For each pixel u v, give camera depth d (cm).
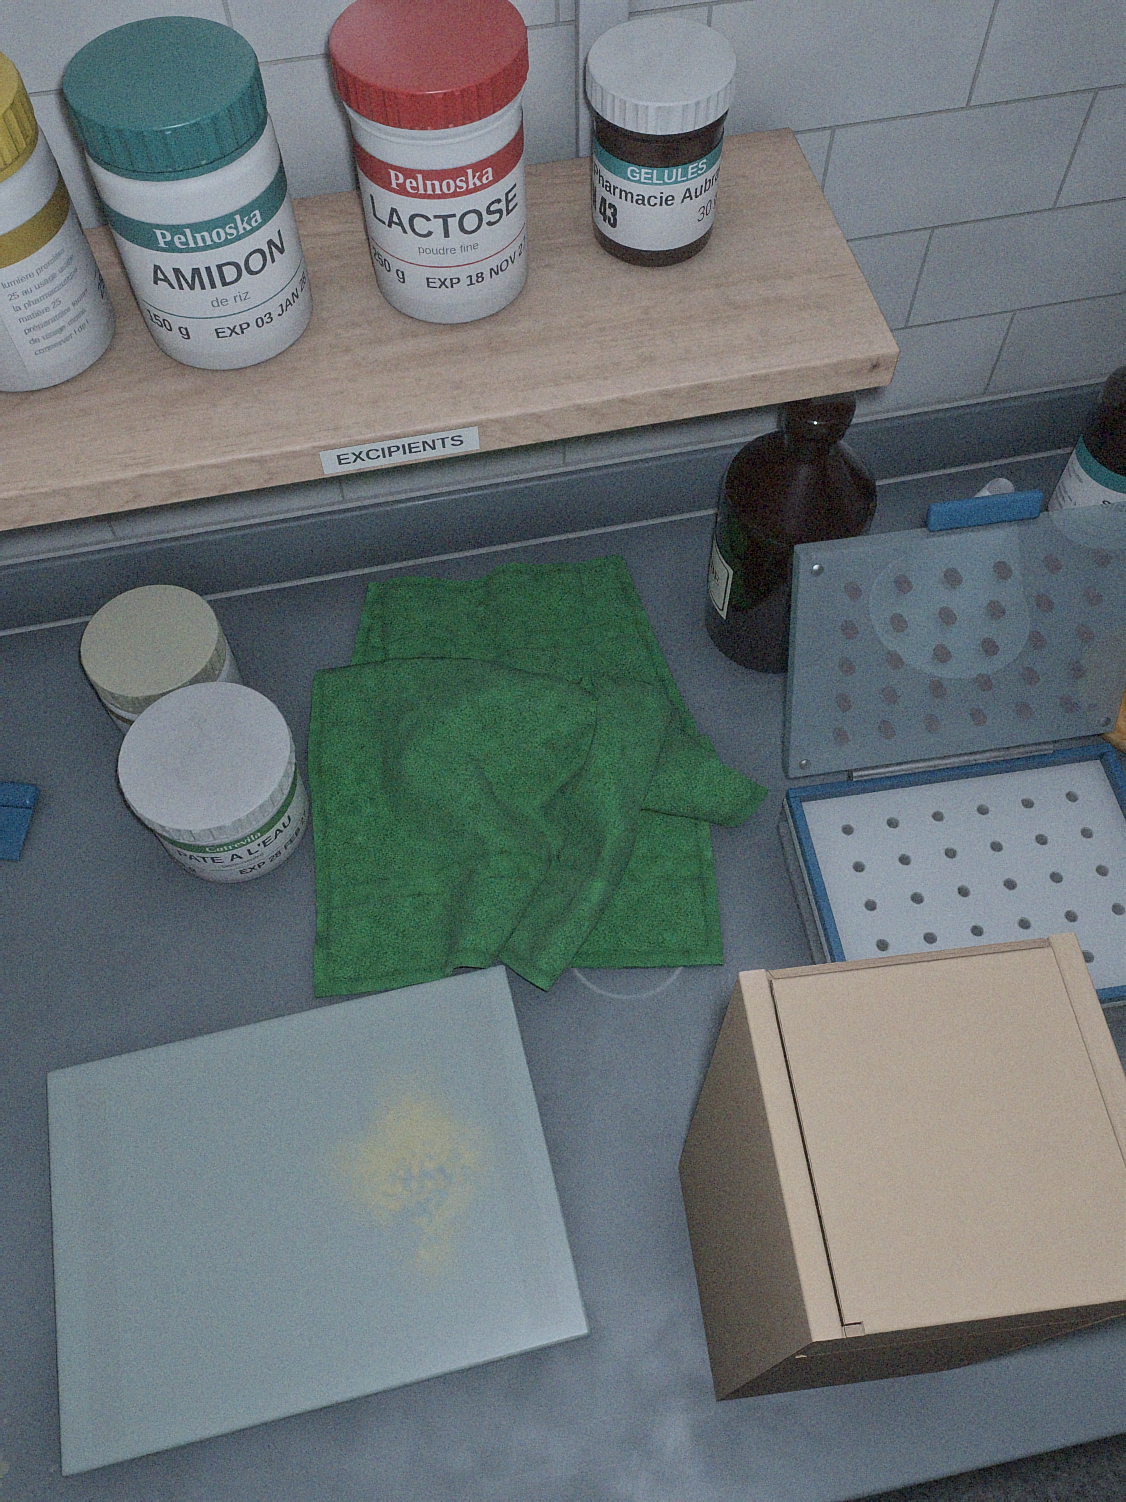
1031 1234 37.8
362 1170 66.6
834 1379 57.0
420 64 48.9
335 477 82.1
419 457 56.4
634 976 73.6
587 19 58.5
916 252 76.0
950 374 85.7
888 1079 40.2
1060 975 41.9
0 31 55.0
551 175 63.6
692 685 83.7
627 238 58.7
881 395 86.0
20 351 54.3
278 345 56.8
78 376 56.9
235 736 72.7
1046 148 71.5
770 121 66.4
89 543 82.5
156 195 49.1
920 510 91.0
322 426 55.1
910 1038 40.9
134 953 74.8
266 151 50.4
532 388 56.1
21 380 55.6
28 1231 66.9
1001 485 76.7
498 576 86.2
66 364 55.9
